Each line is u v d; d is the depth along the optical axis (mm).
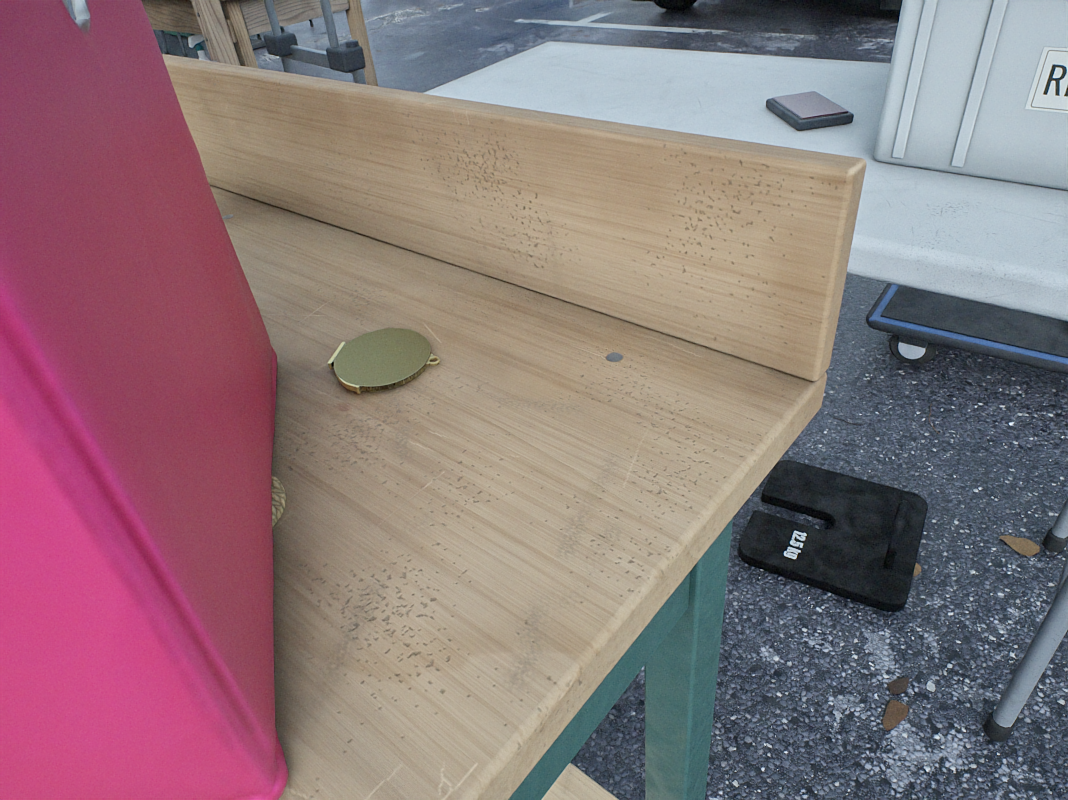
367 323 463
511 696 253
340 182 548
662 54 1299
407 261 526
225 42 2313
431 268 514
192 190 304
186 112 646
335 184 553
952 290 665
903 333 1625
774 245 342
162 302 221
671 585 302
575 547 302
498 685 256
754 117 990
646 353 406
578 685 262
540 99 1157
